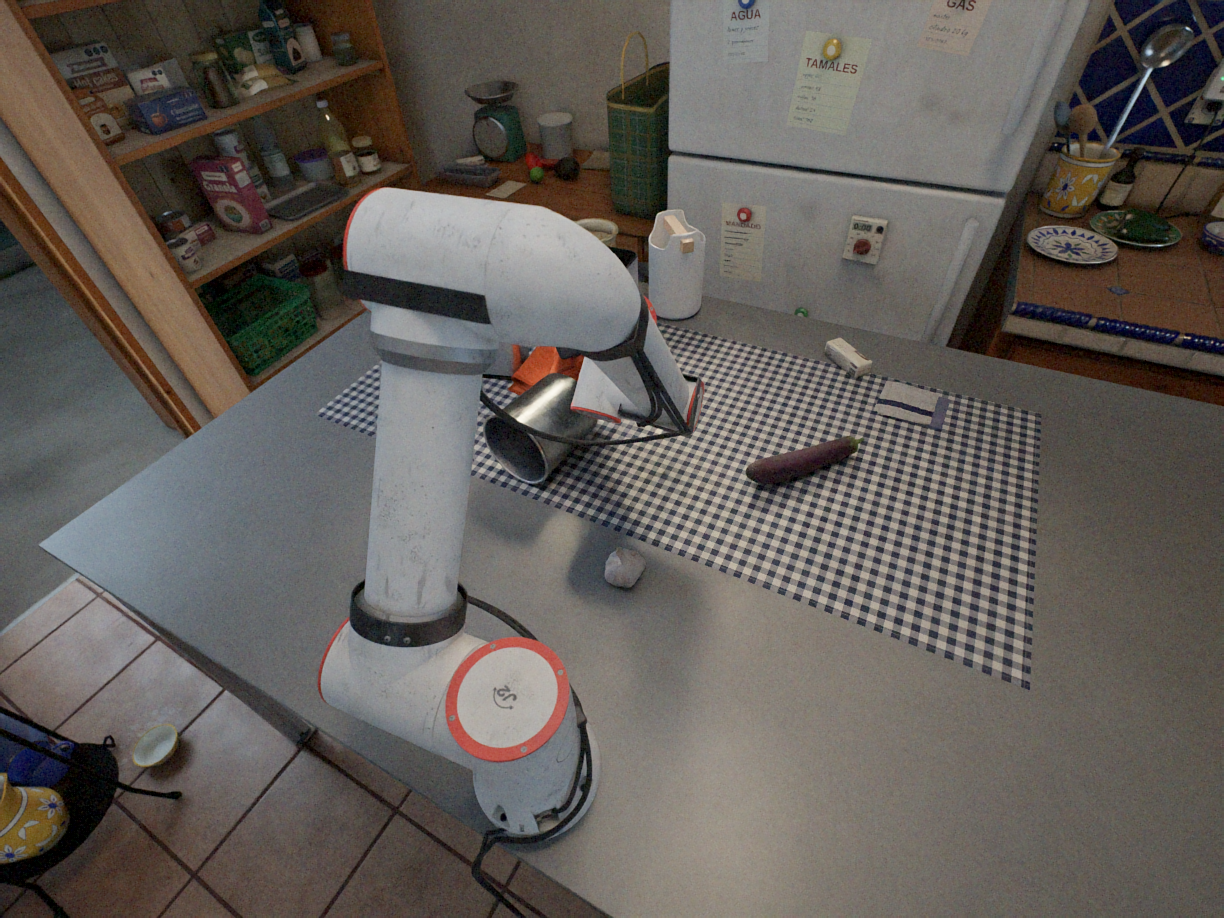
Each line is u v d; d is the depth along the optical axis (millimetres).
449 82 2339
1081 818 644
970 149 1096
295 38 1956
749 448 1058
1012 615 811
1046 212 1587
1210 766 672
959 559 877
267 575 924
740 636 812
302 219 1978
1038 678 751
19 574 2088
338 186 2116
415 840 1456
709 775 693
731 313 1362
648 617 839
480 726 538
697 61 1213
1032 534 900
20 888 1430
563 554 922
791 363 1221
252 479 1072
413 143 2621
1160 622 793
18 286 3609
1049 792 663
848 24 1060
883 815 656
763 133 1244
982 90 1033
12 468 2473
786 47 1126
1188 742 690
